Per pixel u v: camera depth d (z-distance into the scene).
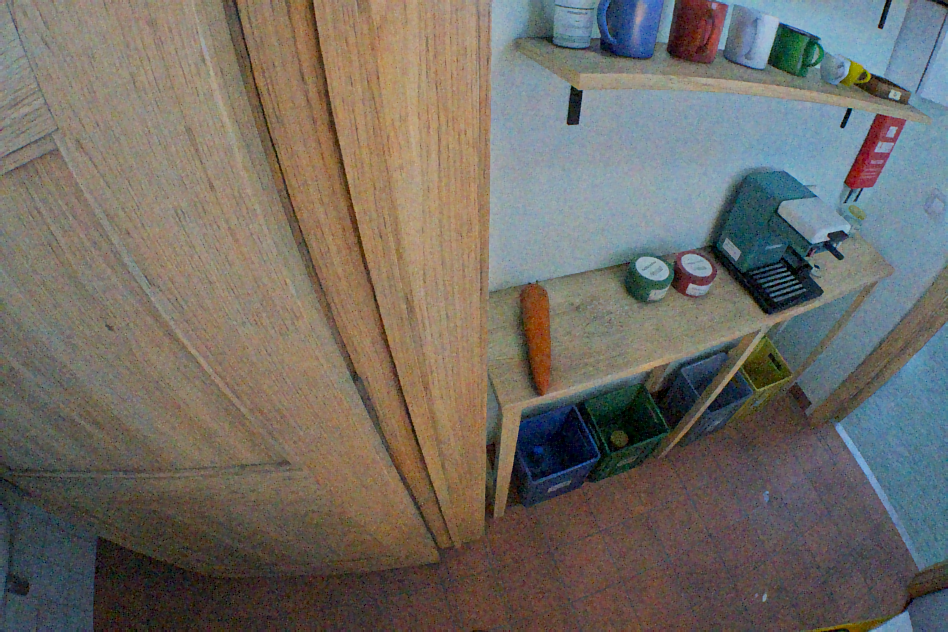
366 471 0.557
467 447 0.699
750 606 1.102
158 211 0.215
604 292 0.902
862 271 0.977
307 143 0.259
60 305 0.252
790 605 1.073
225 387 0.364
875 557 1.115
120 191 0.196
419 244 0.355
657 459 1.525
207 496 0.560
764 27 0.462
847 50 0.645
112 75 0.148
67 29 0.120
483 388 0.577
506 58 0.544
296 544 0.888
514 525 1.377
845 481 1.373
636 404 1.495
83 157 0.172
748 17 0.465
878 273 0.975
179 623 1.031
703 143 0.762
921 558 1.048
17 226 0.191
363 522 0.757
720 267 0.966
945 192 0.821
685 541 1.300
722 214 0.949
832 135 0.844
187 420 0.409
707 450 1.543
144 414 0.386
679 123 0.710
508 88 0.581
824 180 0.976
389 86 0.249
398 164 0.294
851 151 0.914
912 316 1.031
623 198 0.816
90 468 0.468
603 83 0.410
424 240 0.353
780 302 0.834
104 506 0.564
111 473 0.478
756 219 0.823
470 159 0.309
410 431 0.596
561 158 0.704
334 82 0.225
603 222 0.851
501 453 0.915
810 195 0.772
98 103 0.155
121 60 0.145
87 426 0.385
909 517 1.190
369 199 0.295
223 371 0.340
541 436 1.493
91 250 0.228
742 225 0.870
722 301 0.885
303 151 0.262
